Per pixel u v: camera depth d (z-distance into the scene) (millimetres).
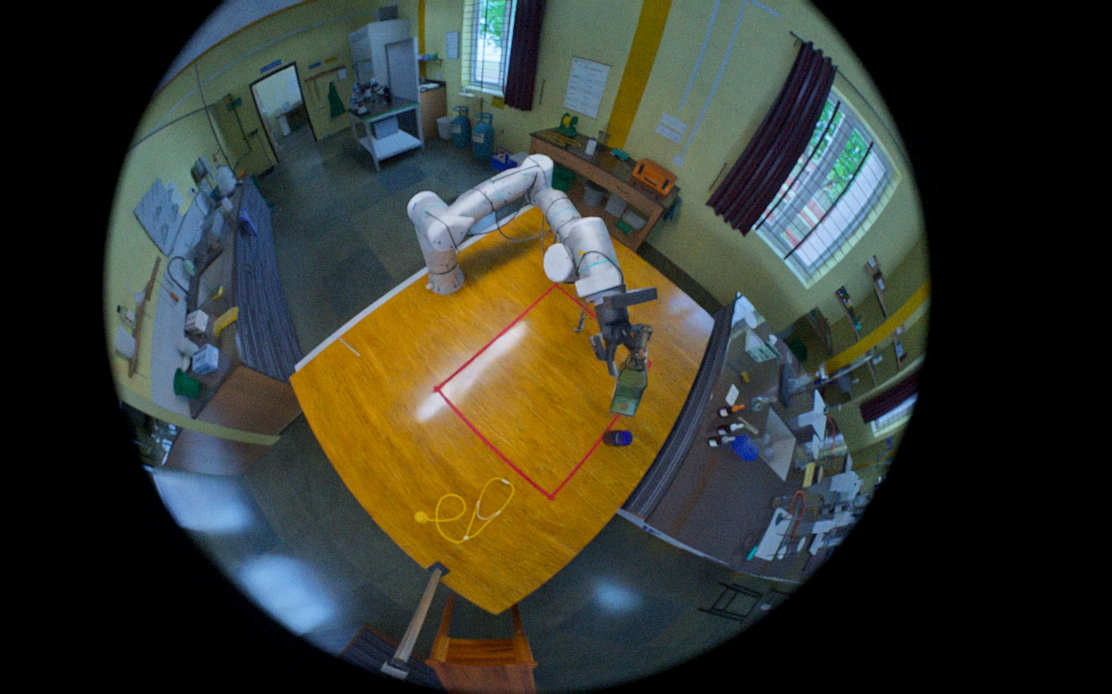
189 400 351
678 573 677
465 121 3023
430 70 2946
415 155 3185
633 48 1266
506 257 1142
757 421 665
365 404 709
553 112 2312
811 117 518
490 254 1143
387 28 2132
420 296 980
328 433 616
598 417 778
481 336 914
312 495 879
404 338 871
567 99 2071
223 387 537
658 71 1295
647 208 1789
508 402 787
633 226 2322
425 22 2171
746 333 934
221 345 593
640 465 674
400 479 586
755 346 809
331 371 747
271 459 910
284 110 3801
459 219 671
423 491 577
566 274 585
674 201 1910
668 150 1753
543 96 2235
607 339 495
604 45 1401
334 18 1745
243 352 675
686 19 750
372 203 2485
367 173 2863
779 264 1430
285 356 1103
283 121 3801
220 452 501
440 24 2103
